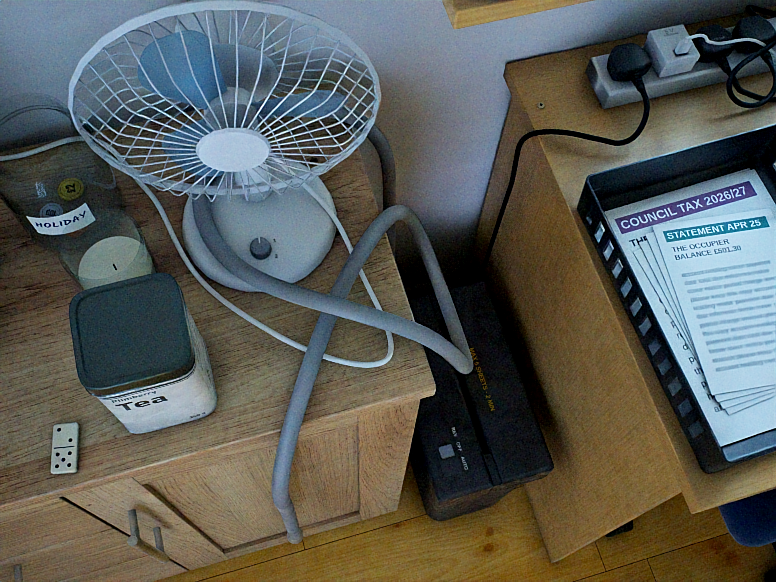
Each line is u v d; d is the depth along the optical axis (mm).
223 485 1012
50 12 808
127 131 950
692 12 1105
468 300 1350
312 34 938
